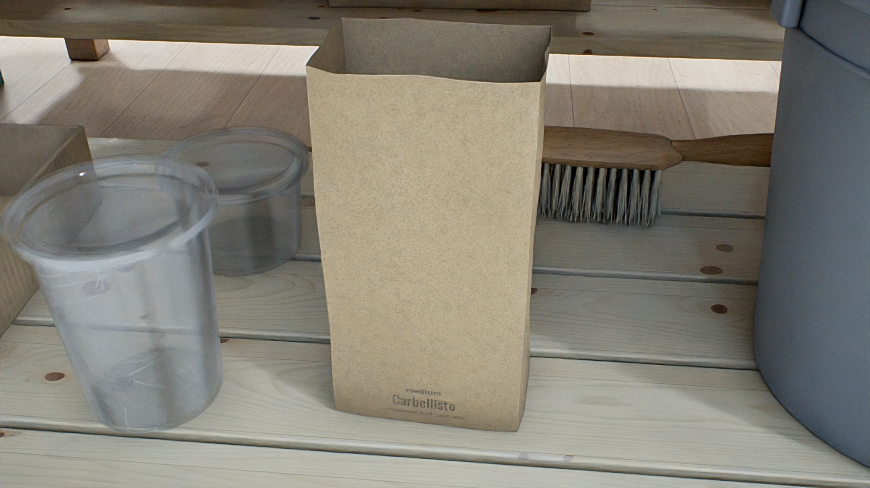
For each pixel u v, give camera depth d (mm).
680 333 602
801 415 523
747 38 886
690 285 649
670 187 774
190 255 686
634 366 573
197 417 536
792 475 495
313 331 606
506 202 430
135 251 699
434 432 524
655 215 708
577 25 921
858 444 493
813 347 491
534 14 952
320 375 567
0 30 953
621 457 507
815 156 443
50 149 726
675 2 985
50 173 661
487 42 466
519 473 497
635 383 560
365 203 445
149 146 846
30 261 636
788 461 504
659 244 696
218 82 1557
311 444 520
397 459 506
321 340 603
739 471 498
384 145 424
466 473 497
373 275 469
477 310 472
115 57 1661
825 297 468
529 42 461
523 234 441
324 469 500
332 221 456
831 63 413
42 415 538
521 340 479
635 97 1494
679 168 803
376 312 483
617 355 584
